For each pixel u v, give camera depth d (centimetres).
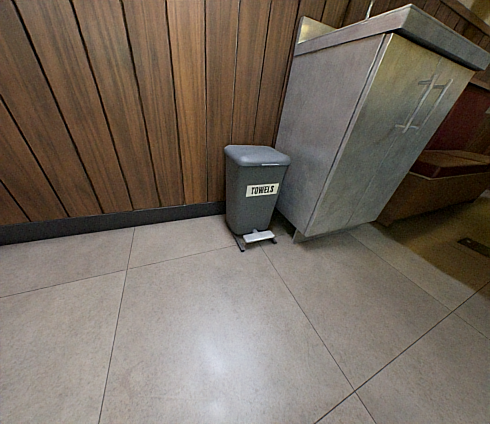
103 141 65.2
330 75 59.1
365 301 67.0
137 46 55.4
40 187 65.2
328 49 58.6
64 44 49.7
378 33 44.8
